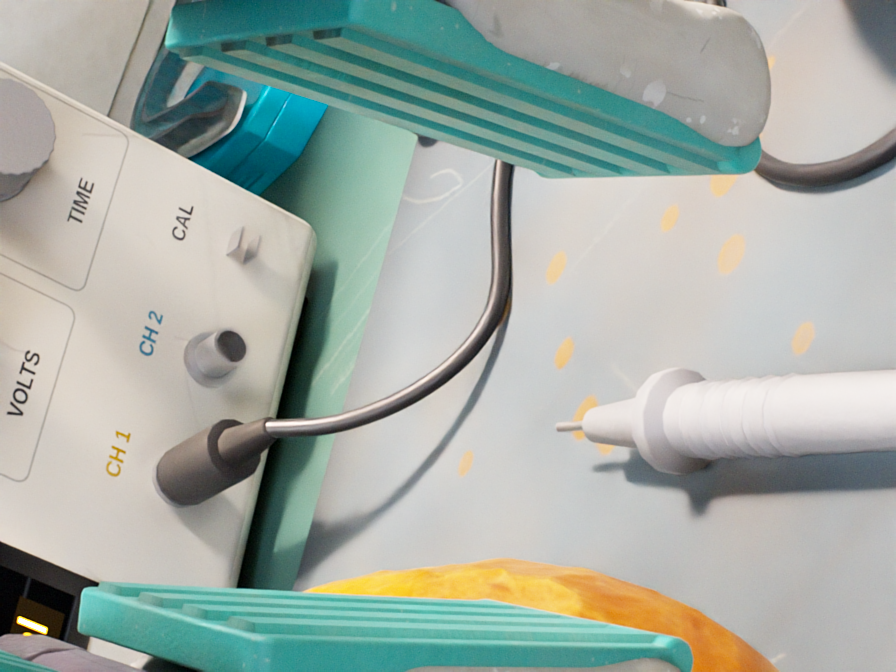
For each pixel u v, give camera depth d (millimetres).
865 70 334
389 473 417
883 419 274
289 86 151
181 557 435
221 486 423
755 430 297
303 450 463
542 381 381
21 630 403
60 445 426
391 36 132
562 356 378
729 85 153
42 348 431
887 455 287
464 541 379
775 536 301
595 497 348
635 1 148
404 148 491
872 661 271
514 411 385
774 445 295
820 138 337
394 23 132
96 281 446
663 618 259
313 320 491
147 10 718
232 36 140
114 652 417
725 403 303
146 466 437
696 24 152
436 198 457
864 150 318
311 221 521
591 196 396
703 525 318
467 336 414
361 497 423
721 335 337
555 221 404
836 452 289
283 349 472
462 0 135
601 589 263
